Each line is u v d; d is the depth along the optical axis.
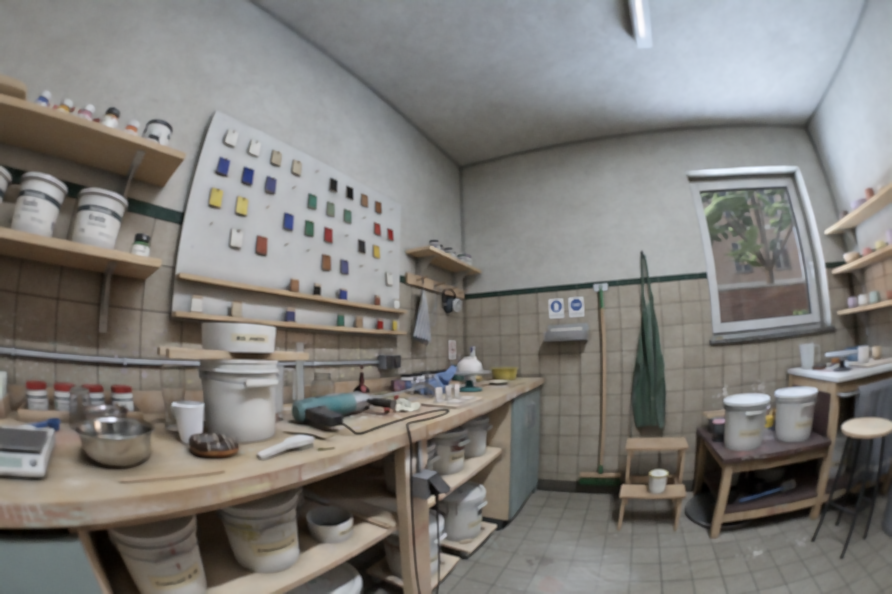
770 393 1.494
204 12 0.773
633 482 1.765
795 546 0.656
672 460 1.804
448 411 1.142
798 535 0.712
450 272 2.578
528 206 2.553
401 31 1.361
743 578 0.679
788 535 0.763
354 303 1.522
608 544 1.348
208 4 0.774
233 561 0.552
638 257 2.104
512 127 2.273
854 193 0.949
